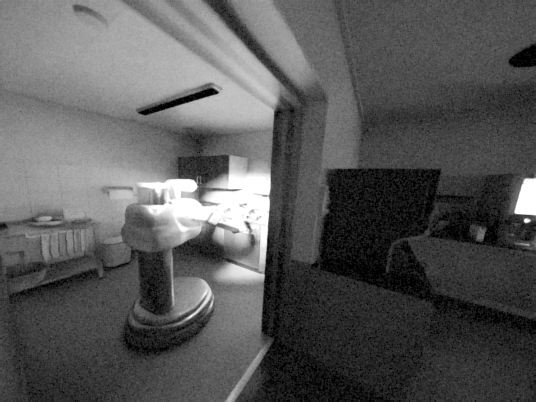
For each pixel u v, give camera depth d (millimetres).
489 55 1101
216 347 1181
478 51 1072
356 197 1019
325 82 835
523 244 1499
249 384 977
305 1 557
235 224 1529
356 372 1008
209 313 1384
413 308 836
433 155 2169
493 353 1216
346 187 1041
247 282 1934
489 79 1344
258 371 1045
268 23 491
